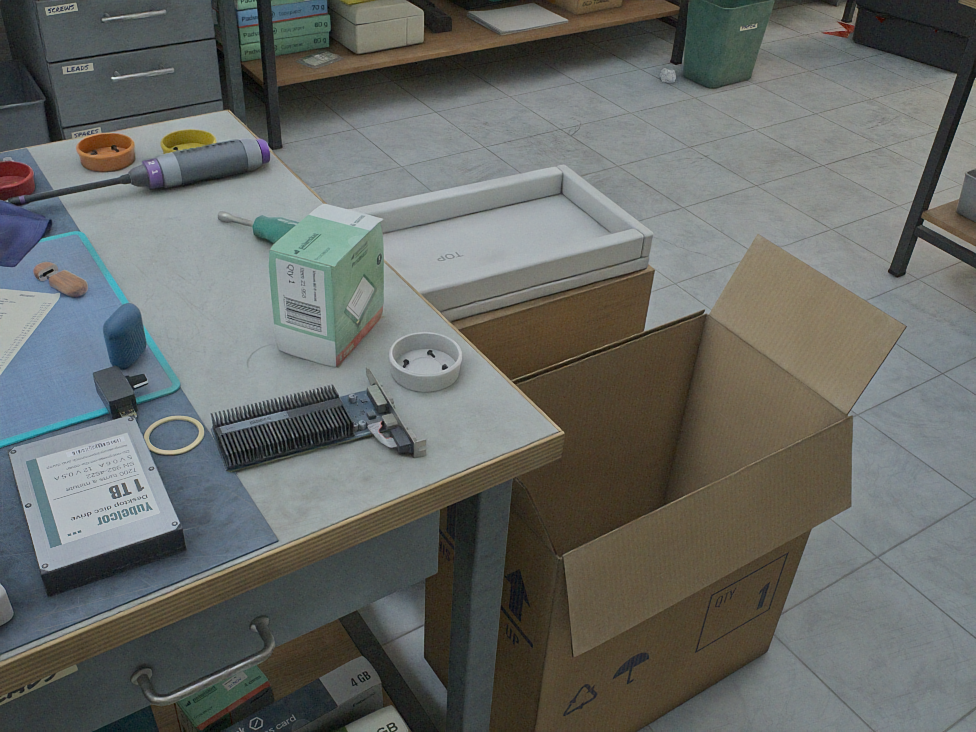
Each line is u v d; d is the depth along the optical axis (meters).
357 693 1.202
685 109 3.496
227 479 0.833
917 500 1.994
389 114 3.322
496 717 1.438
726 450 1.608
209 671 0.845
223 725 1.222
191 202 1.203
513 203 1.723
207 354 0.969
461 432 0.900
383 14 3.150
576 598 1.159
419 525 0.898
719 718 1.575
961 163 3.271
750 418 1.536
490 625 1.077
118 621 0.723
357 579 0.890
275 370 0.955
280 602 0.848
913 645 1.709
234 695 1.235
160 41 2.455
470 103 3.431
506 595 1.283
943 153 2.459
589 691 1.370
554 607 1.187
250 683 1.250
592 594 1.172
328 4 3.224
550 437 0.902
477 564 1.000
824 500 1.375
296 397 0.892
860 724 1.580
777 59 3.945
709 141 3.295
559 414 1.475
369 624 1.680
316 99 3.385
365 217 0.967
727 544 1.285
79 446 0.818
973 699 1.629
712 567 1.280
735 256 2.713
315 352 0.959
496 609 1.066
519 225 1.671
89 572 0.733
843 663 1.671
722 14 3.475
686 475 1.718
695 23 3.588
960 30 3.801
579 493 1.623
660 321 2.445
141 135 1.339
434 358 0.977
